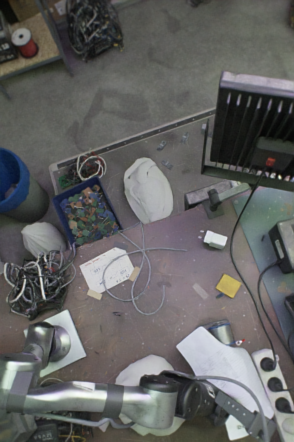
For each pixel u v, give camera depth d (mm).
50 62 2173
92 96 2089
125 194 1727
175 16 2140
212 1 2133
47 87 2138
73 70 2142
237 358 789
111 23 1922
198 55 2067
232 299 904
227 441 838
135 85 2072
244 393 752
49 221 1956
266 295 897
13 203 1599
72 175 1751
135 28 2155
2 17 1864
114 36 2003
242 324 889
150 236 962
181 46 2092
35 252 1720
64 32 2208
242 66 2020
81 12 1839
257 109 499
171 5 2160
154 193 1668
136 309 926
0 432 809
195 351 820
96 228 1701
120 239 969
